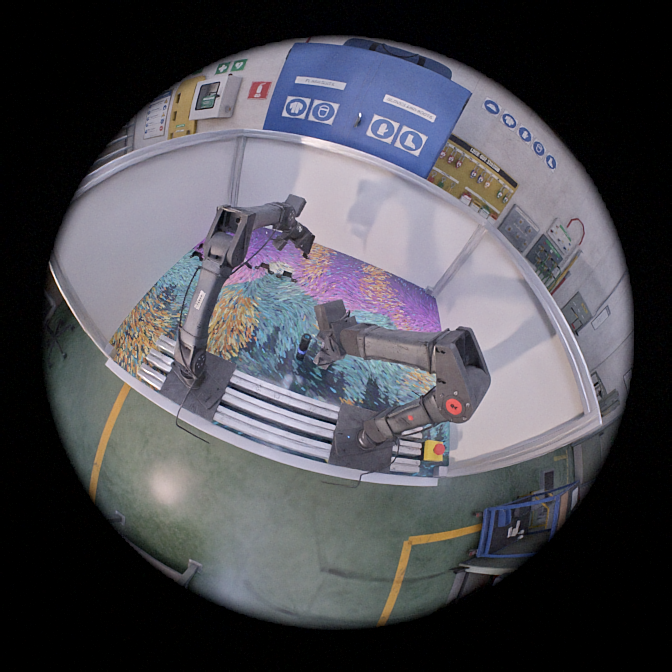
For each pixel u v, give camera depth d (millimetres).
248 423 505
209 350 620
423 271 1148
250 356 660
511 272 628
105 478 527
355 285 1031
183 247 780
